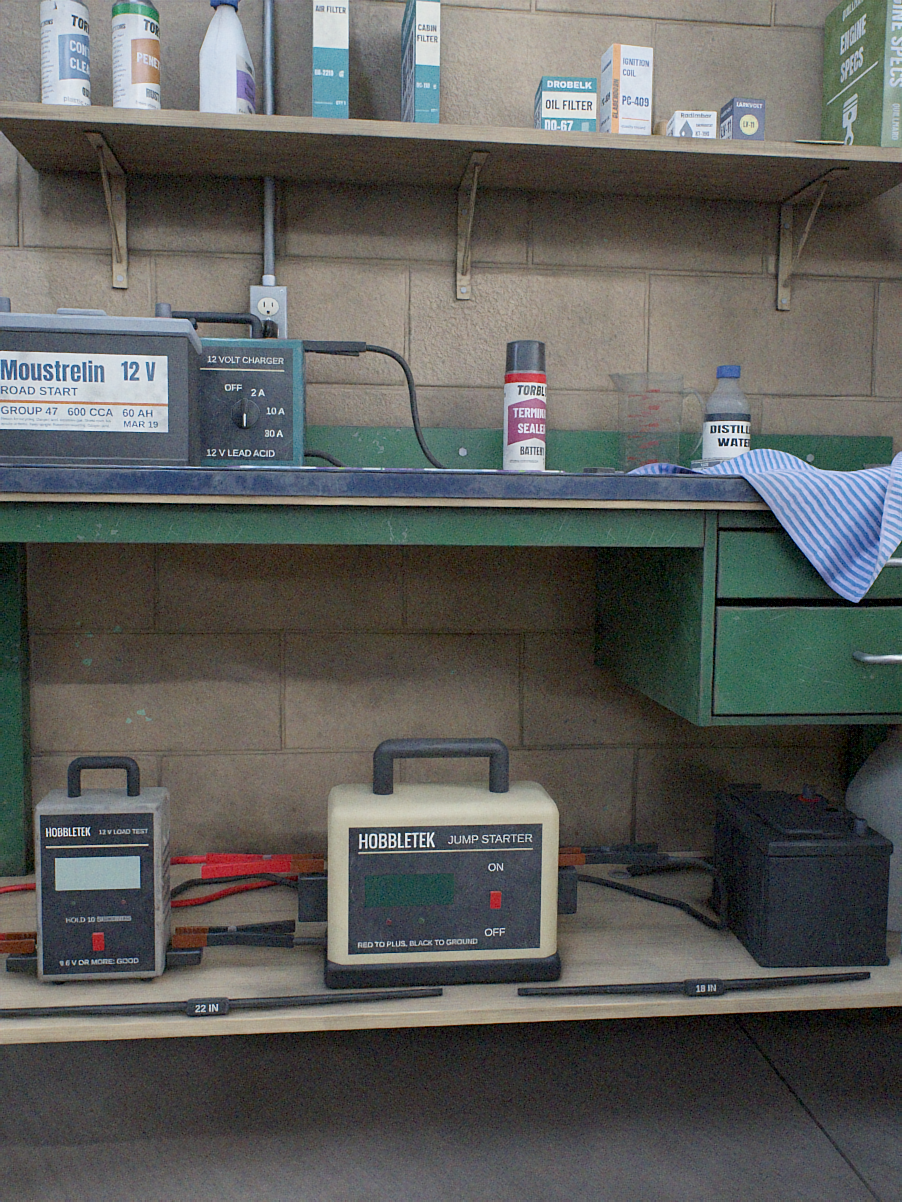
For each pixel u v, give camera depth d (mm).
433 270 1779
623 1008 1309
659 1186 1314
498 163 1637
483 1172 1338
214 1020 1254
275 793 1823
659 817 1903
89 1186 1301
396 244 1769
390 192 1761
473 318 1793
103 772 1788
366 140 1541
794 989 1351
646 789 1896
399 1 1739
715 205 1823
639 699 1881
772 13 1809
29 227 1704
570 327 1813
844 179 1696
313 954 1439
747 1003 1326
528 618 1847
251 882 1711
